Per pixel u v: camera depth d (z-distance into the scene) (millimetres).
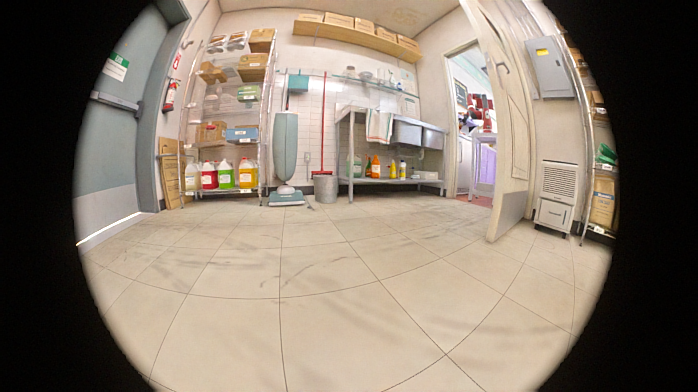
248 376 126
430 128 1700
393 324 288
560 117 408
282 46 1425
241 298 327
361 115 1578
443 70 1601
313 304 356
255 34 985
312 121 1761
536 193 782
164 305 178
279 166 1384
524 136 672
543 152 671
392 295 390
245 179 1271
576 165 277
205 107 1077
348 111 1360
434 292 377
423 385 123
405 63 2015
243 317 267
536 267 312
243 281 398
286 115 1368
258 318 277
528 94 657
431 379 131
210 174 1155
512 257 441
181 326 158
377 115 1334
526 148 715
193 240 564
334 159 1931
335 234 820
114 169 338
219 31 1015
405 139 1612
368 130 1352
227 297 314
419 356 191
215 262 454
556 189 456
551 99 431
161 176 853
